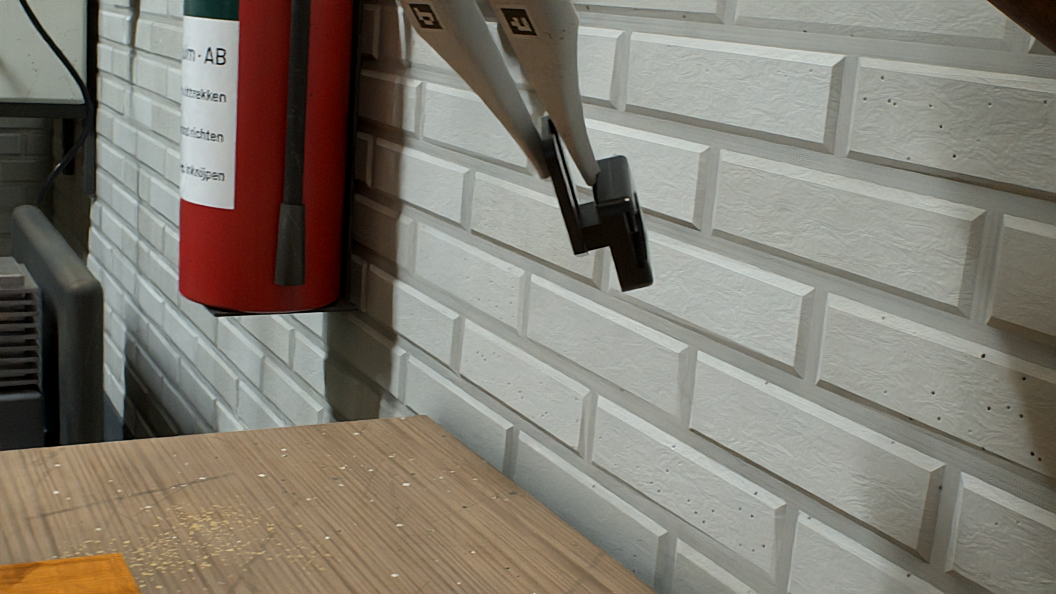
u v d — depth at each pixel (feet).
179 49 6.296
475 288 3.518
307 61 3.815
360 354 4.290
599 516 2.985
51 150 10.033
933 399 2.058
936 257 2.041
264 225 3.957
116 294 7.957
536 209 3.186
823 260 2.276
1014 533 1.921
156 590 2.524
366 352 4.241
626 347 2.855
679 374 2.684
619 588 2.710
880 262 2.152
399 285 3.977
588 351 3.003
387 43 3.993
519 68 3.236
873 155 2.155
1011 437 1.923
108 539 2.732
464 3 1.840
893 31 2.108
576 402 3.062
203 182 3.956
